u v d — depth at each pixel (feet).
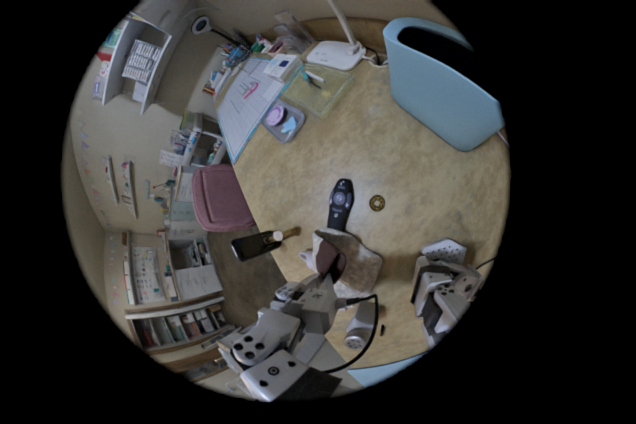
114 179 2.858
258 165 1.380
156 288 4.000
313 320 0.252
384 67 0.650
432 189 0.456
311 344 1.766
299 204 1.004
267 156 1.310
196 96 3.459
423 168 0.504
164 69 2.178
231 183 2.531
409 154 0.565
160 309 3.206
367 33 0.589
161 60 1.586
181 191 4.399
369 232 0.660
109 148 2.185
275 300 0.367
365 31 0.582
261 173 1.332
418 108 0.449
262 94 1.537
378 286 0.533
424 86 0.306
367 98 0.751
